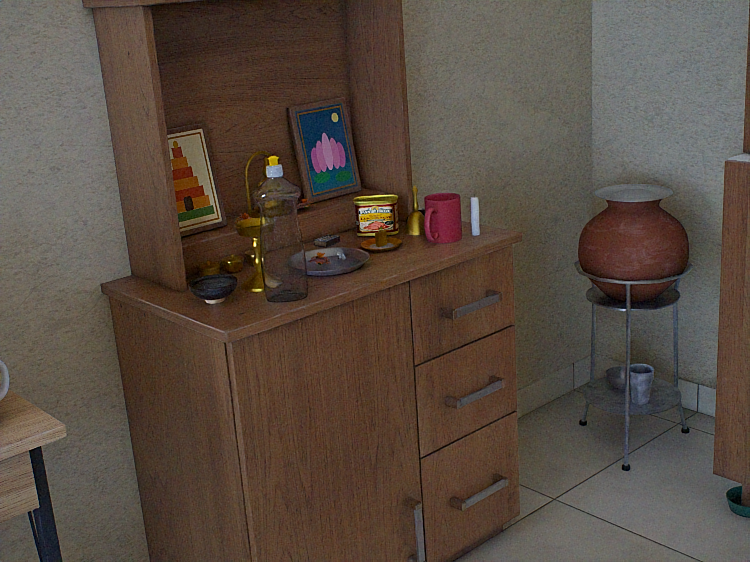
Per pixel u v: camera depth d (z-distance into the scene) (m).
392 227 2.348
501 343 2.359
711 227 2.975
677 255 2.718
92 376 2.183
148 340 2.080
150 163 2.009
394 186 2.458
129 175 2.088
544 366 3.265
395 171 2.442
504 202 2.985
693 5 2.840
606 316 3.350
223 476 1.986
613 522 2.604
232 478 1.960
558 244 3.196
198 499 2.094
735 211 2.348
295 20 2.348
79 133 2.061
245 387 1.879
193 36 2.178
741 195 2.326
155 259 2.096
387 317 2.093
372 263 2.155
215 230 2.233
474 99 2.819
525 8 2.890
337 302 1.973
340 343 2.019
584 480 2.817
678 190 3.026
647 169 3.088
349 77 2.480
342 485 2.096
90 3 1.985
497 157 2.927
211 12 2.196
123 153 2.083
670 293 2.860
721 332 2.457
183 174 2.187
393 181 2.456
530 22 2.915
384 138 2.441
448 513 2.344
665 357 3.215
